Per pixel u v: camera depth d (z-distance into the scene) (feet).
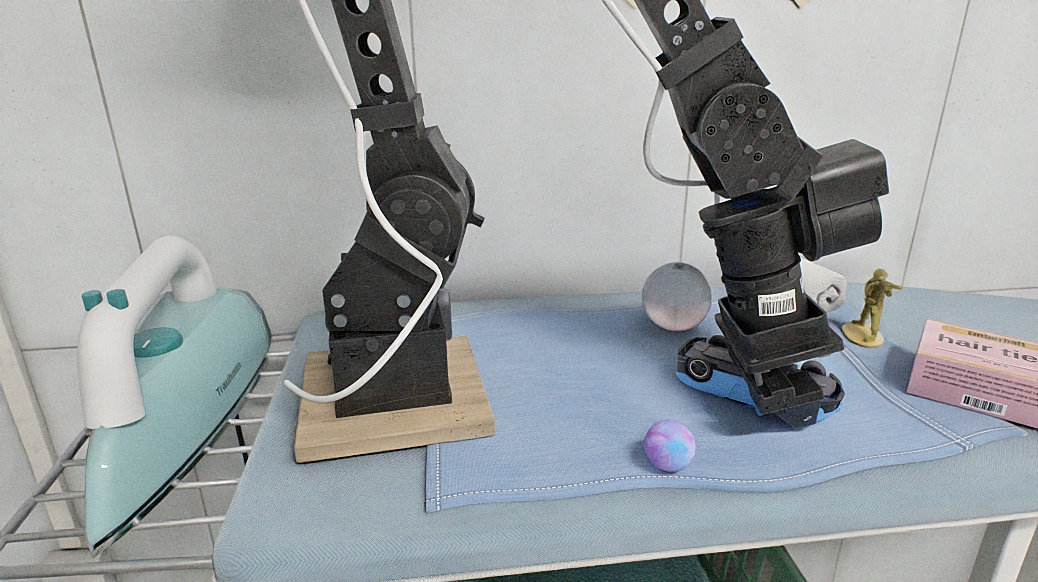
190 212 2.338
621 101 2.389
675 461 1.530
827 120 2.520
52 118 2.164
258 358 2.120
